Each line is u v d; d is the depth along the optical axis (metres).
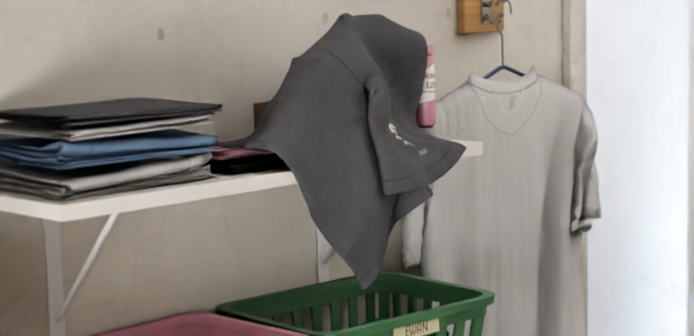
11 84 1.683
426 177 1.861
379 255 1.816
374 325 1.796
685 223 4.903
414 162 1.848
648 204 4.730
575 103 2.372
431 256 2.131
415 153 1.862
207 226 1.913
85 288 1.780
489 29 2.273
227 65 1.916
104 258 1.797
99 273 1.793
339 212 1.771
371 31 1.886
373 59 1.889
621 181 4.607
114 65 1.785
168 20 1.840
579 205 2.389
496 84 2.228
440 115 2.136
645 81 4.661
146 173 1.593
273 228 1.998
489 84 2.216
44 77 1.714
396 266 2.186
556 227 2.376
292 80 1.793
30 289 1.723
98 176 1.552
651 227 4.753
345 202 1.777
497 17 2.285
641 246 4.719
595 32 4.442
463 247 2.202
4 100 1.678
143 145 1.587
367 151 1.805
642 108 4.660
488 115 2.209
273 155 1.822
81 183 1.529
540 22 2.394
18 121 1.587
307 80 1.781
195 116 1.643
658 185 4.764
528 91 2.280
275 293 1.995
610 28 4.497
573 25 2.431
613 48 4.518
